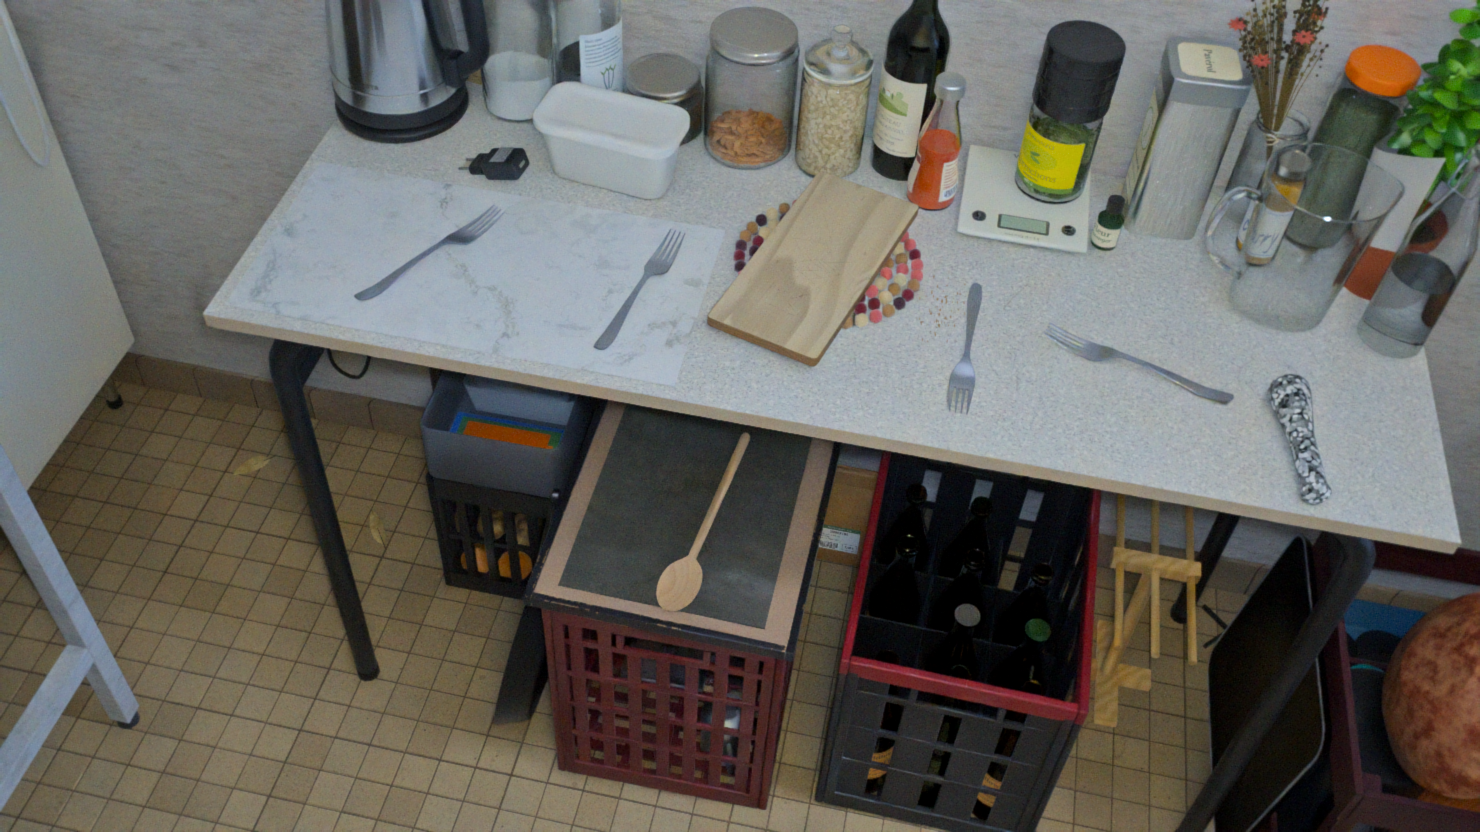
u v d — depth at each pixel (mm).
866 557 1786
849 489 2132
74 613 1775
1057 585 2076
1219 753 2015
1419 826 1594
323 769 1954
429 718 2015
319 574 2178
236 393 2387
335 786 1937
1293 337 1530
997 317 1531
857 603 1737
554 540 1715
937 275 1574
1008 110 1685
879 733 1785
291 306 1492
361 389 2329
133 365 2389
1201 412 1447
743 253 1564
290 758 1963
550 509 1718
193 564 2179
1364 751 1789
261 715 2006
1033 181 1627
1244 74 1491
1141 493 1386
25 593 2129
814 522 1752
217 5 1814
